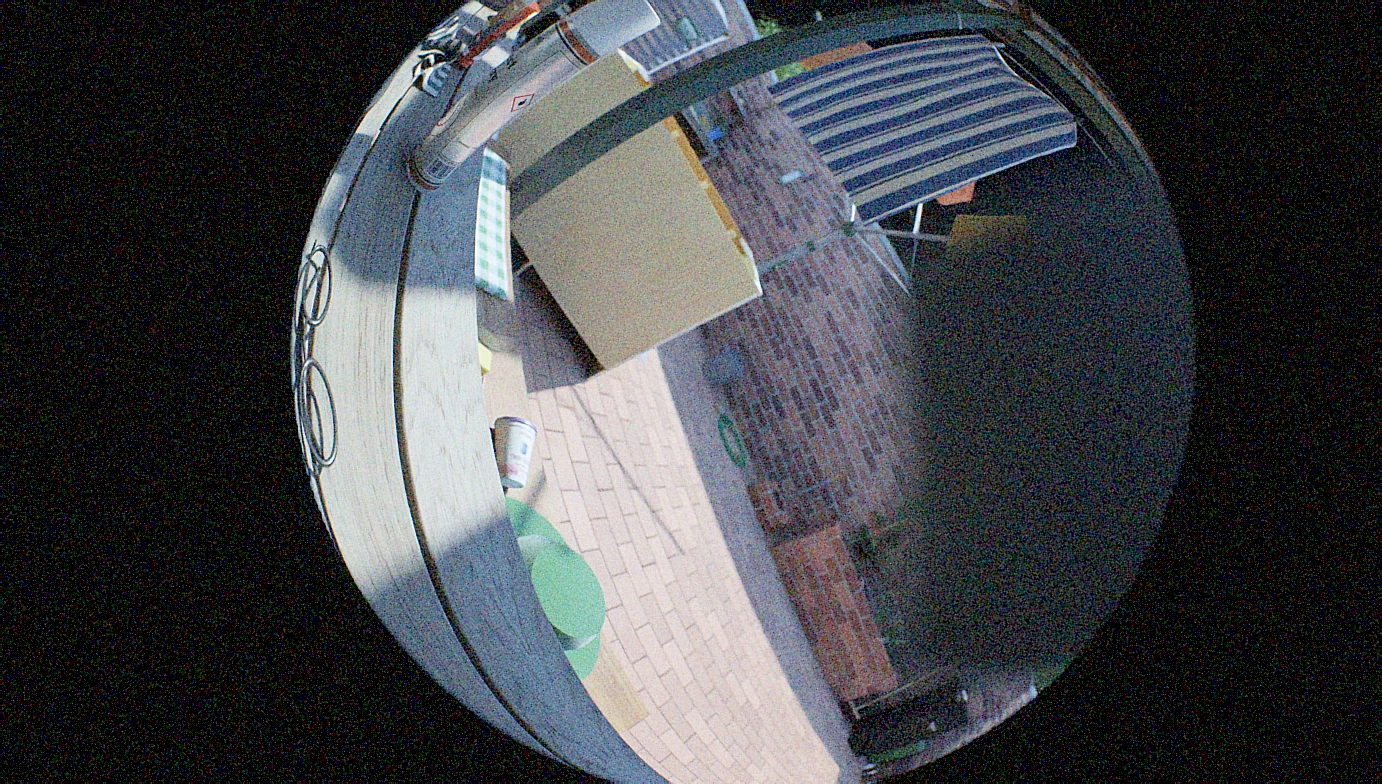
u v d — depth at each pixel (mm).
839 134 767
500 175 880
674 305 1686
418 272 236
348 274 157
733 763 1012
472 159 341
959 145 687
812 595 2755
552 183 1016
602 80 1232
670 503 2008
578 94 1247
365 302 174
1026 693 1815
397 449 171
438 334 243
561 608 424
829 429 3468
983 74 694
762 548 2854
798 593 2788
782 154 4241
